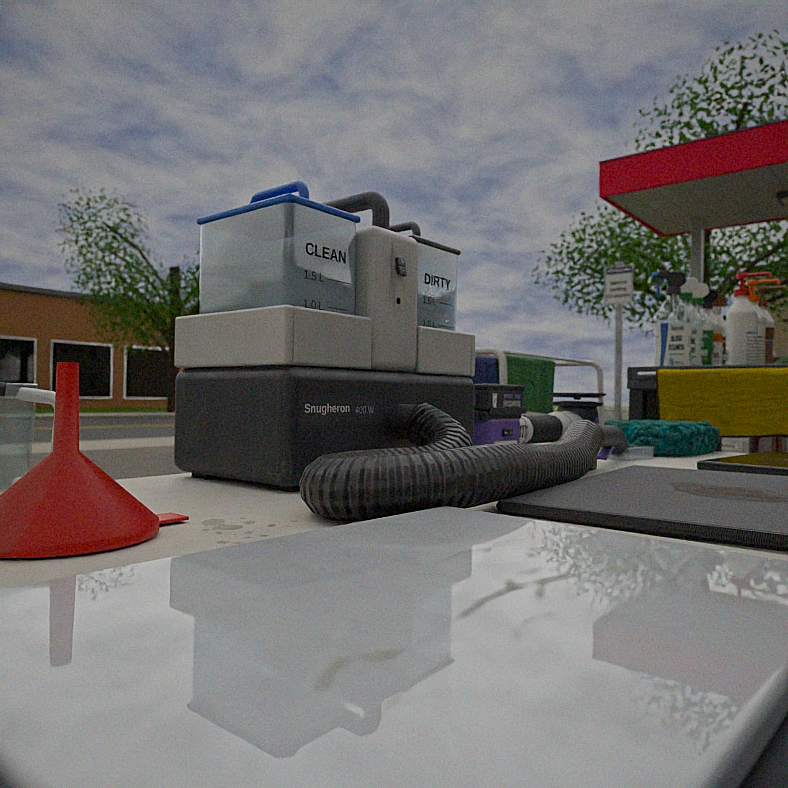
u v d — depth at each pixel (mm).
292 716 164
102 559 385
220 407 705
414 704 172
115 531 407
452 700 174
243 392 680
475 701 174
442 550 344
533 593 271
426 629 227
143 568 300
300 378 649
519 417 1168
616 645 215
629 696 179
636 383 1589
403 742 153
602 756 149
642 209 6356
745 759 160
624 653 209
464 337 888
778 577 303
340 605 251
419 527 404
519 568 310
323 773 140
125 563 377
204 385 724
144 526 428
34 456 8306
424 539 370
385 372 762
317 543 356
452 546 354
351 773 140
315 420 664
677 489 637
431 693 178
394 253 769
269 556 325
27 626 225
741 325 1507
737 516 497
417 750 150
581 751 150
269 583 279
